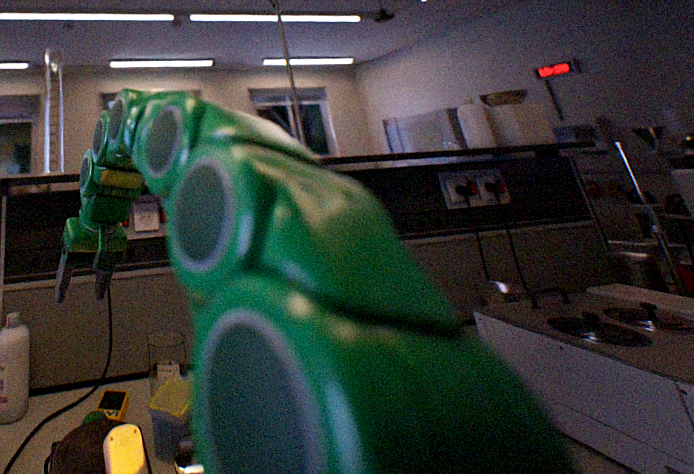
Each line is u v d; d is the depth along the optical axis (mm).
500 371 130
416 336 128
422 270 158
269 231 151
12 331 947
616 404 654
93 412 770
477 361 130
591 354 684
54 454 607
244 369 127
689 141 2392
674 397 590
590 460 676
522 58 3868
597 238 1401
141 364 1049
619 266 1249
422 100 4988
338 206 170
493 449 106
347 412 97
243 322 136
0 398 891
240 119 241
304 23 4071
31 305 1050
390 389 104
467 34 4405
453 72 4574
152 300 1102
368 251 152
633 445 634
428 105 4905
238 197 167
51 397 973
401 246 166
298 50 5061
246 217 158
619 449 651
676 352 656
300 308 120
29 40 4054
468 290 1262
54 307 1057
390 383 105
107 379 1028
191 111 246
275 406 112
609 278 1359
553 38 3616
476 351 135
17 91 5243
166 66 5437
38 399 968
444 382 114
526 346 784
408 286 144
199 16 2631
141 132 325
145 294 1104
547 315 829
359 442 93
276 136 237
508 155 4007
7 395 892
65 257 528
